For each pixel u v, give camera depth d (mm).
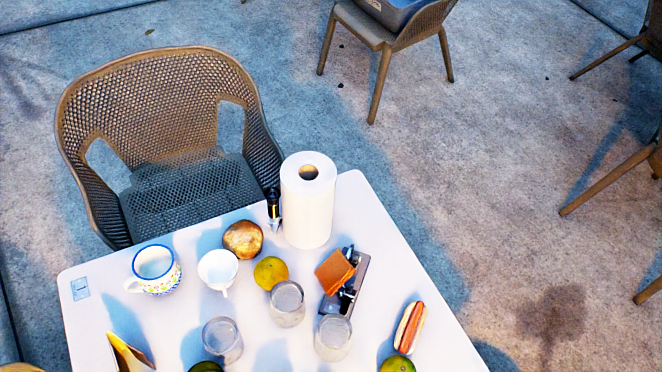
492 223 2179
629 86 2789
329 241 1226
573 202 2173
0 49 2677
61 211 2092
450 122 2538
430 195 2252
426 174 2324
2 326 1791
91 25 2842
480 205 2234
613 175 2034
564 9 3214
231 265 1142
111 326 1070
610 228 2199
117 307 1096
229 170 1718
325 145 2396
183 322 1084
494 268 2046
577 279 2037
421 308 1094
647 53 2818
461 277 2013
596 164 2423
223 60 1574
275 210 1131
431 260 2051
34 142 2306
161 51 1516
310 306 1122
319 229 1148
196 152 1754
